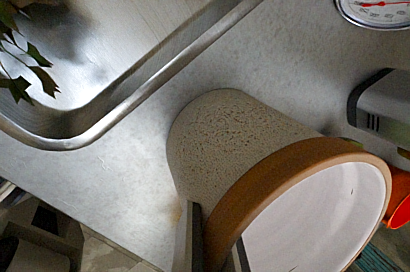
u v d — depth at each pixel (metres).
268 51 0.206
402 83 0.239
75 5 0.141
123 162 0.201
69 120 0.163
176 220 0.257
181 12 0.164
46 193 0.187
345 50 0.239
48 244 0.457
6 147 0.162
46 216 0.560
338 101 0.270
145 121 0.192
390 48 0.263
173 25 0.166
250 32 0.191
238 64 0.200
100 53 0.157
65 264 0.416
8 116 0.138
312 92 0.248
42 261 0.383
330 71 0.244
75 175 0.190
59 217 0.581
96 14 0.147
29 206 0.460
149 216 0.240
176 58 0.159
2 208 0.646
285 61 0.217
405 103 0.219
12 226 0.412
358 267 1.905
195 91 0.196
